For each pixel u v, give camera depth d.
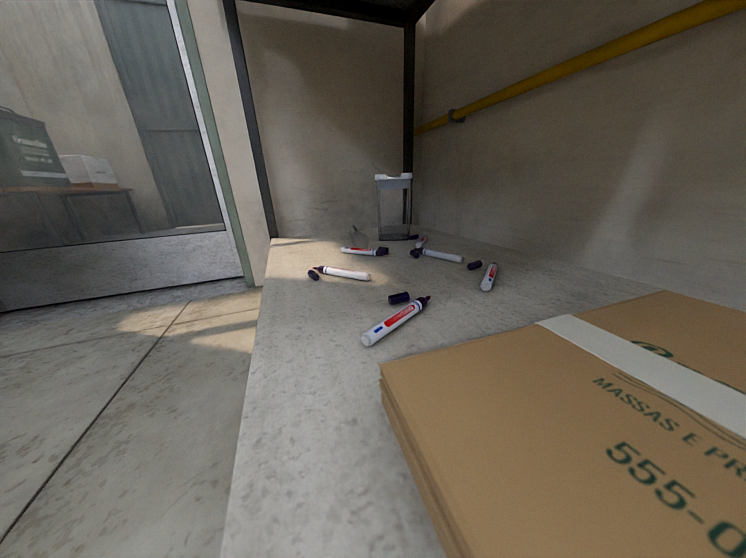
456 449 0.109
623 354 0.161
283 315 0.310
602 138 0.438
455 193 0.839
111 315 0.763
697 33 0.319
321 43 0.751
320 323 0.288
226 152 0.765
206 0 0.633
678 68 0.341
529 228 0.604
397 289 0.371
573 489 0.092
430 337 0.252
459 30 0.699
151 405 0.424
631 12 0.374
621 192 0.426
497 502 0.090
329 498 0.124
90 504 0.286
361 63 0.807
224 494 0.293
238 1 0.655
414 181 1.021
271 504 0.122
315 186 0.893
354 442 0.151
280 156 0.820
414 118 0.931
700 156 0.337
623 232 0.433
